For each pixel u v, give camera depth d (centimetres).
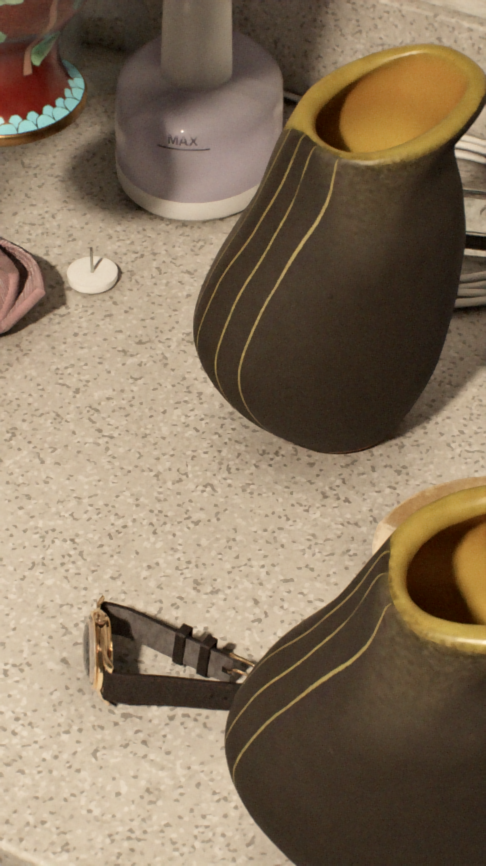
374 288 76.4
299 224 76.1
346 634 58.3
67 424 87.1
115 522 82.2
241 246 78.5
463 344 92.0
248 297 77.6
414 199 75.4
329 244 75.6
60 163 104.1
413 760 56.8
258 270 77.4
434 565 62.2
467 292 93.8
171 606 78.4
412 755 56.7
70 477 84.4
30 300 90.7
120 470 84.8
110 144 105.6
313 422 80.9
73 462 85.2
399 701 56.3
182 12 94.0
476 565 62.0
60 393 88.8
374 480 84.4
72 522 82.2
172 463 85.2
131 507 82.9
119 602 78.5
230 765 63.2
